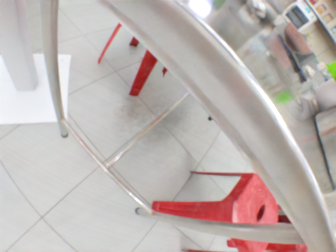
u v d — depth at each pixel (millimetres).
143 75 818
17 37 349
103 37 989
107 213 629
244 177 545
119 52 1009
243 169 1199
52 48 233
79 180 624
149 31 80
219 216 454
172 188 837
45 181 545
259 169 95
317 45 1391
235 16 114
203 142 1079
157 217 494
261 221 462
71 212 554
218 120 92
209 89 83
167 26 73
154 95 1018
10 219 404
